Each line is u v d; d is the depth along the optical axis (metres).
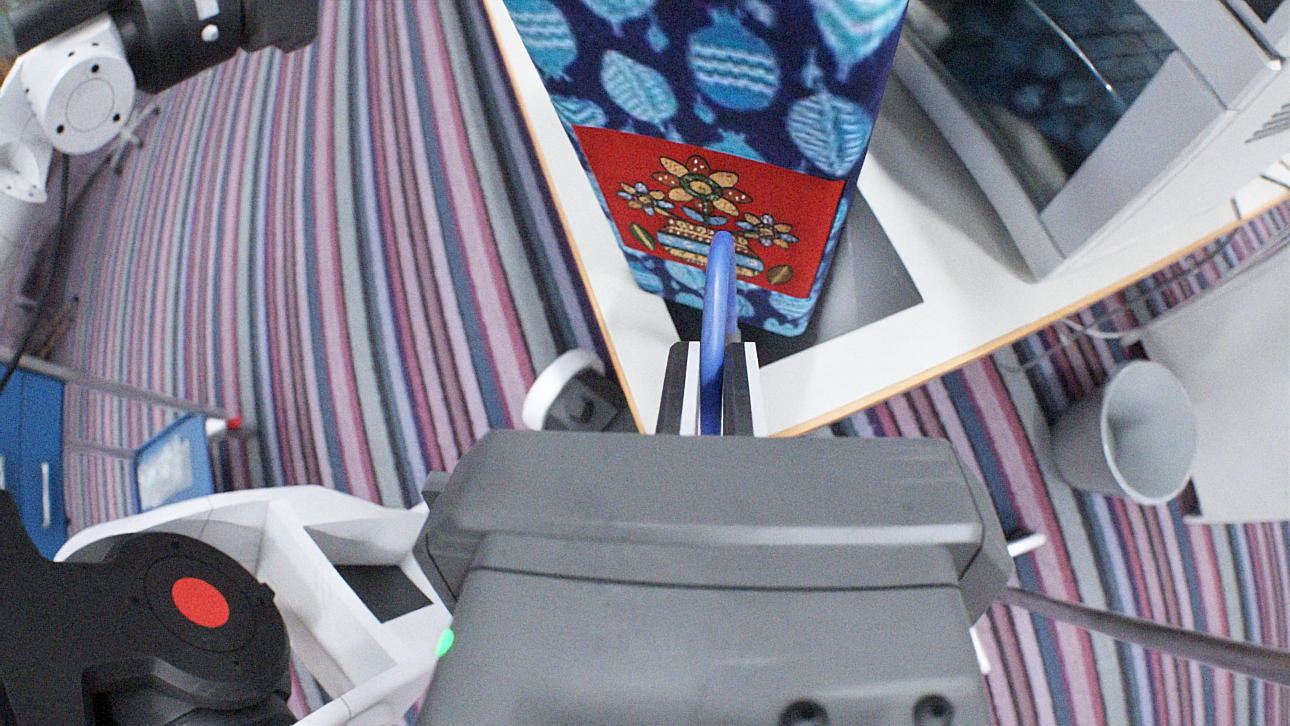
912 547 0.077
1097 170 0.244
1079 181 0.265
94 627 0.112
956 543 0.077
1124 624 0.352
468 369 1.259
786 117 0.170
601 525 0.084
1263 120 0.143
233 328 1.456
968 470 0.094
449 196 1.387
